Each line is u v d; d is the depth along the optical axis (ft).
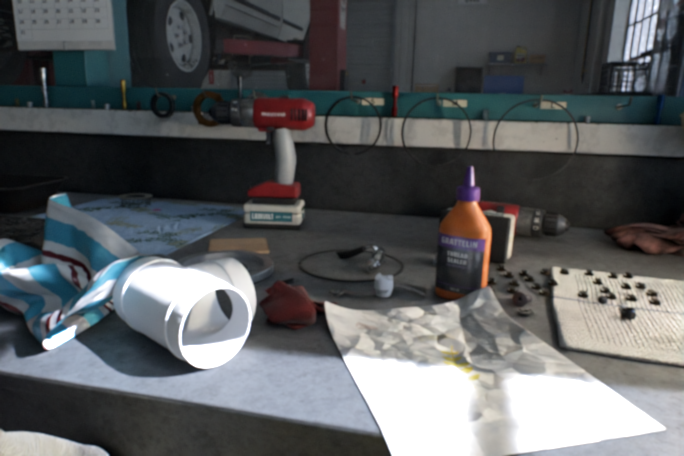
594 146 3.466
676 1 14.753
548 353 1.764
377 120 3.758
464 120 3.625
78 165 4.513
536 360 1.717
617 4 22.414
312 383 1.552
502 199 3.755
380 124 3.668
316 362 1.679
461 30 29.415
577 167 3.590
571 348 1.800
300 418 1.382
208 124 3.960
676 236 2.957
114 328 1.893
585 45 25.386
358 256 2.857
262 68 21.923
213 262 1.814
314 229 3.445
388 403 1.447
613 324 2.007
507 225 2.701
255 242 3.041
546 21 28.329
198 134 4.105
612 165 3.536
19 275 1.821
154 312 1.604
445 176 3.811
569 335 1.894
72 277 1.848
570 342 1.837
